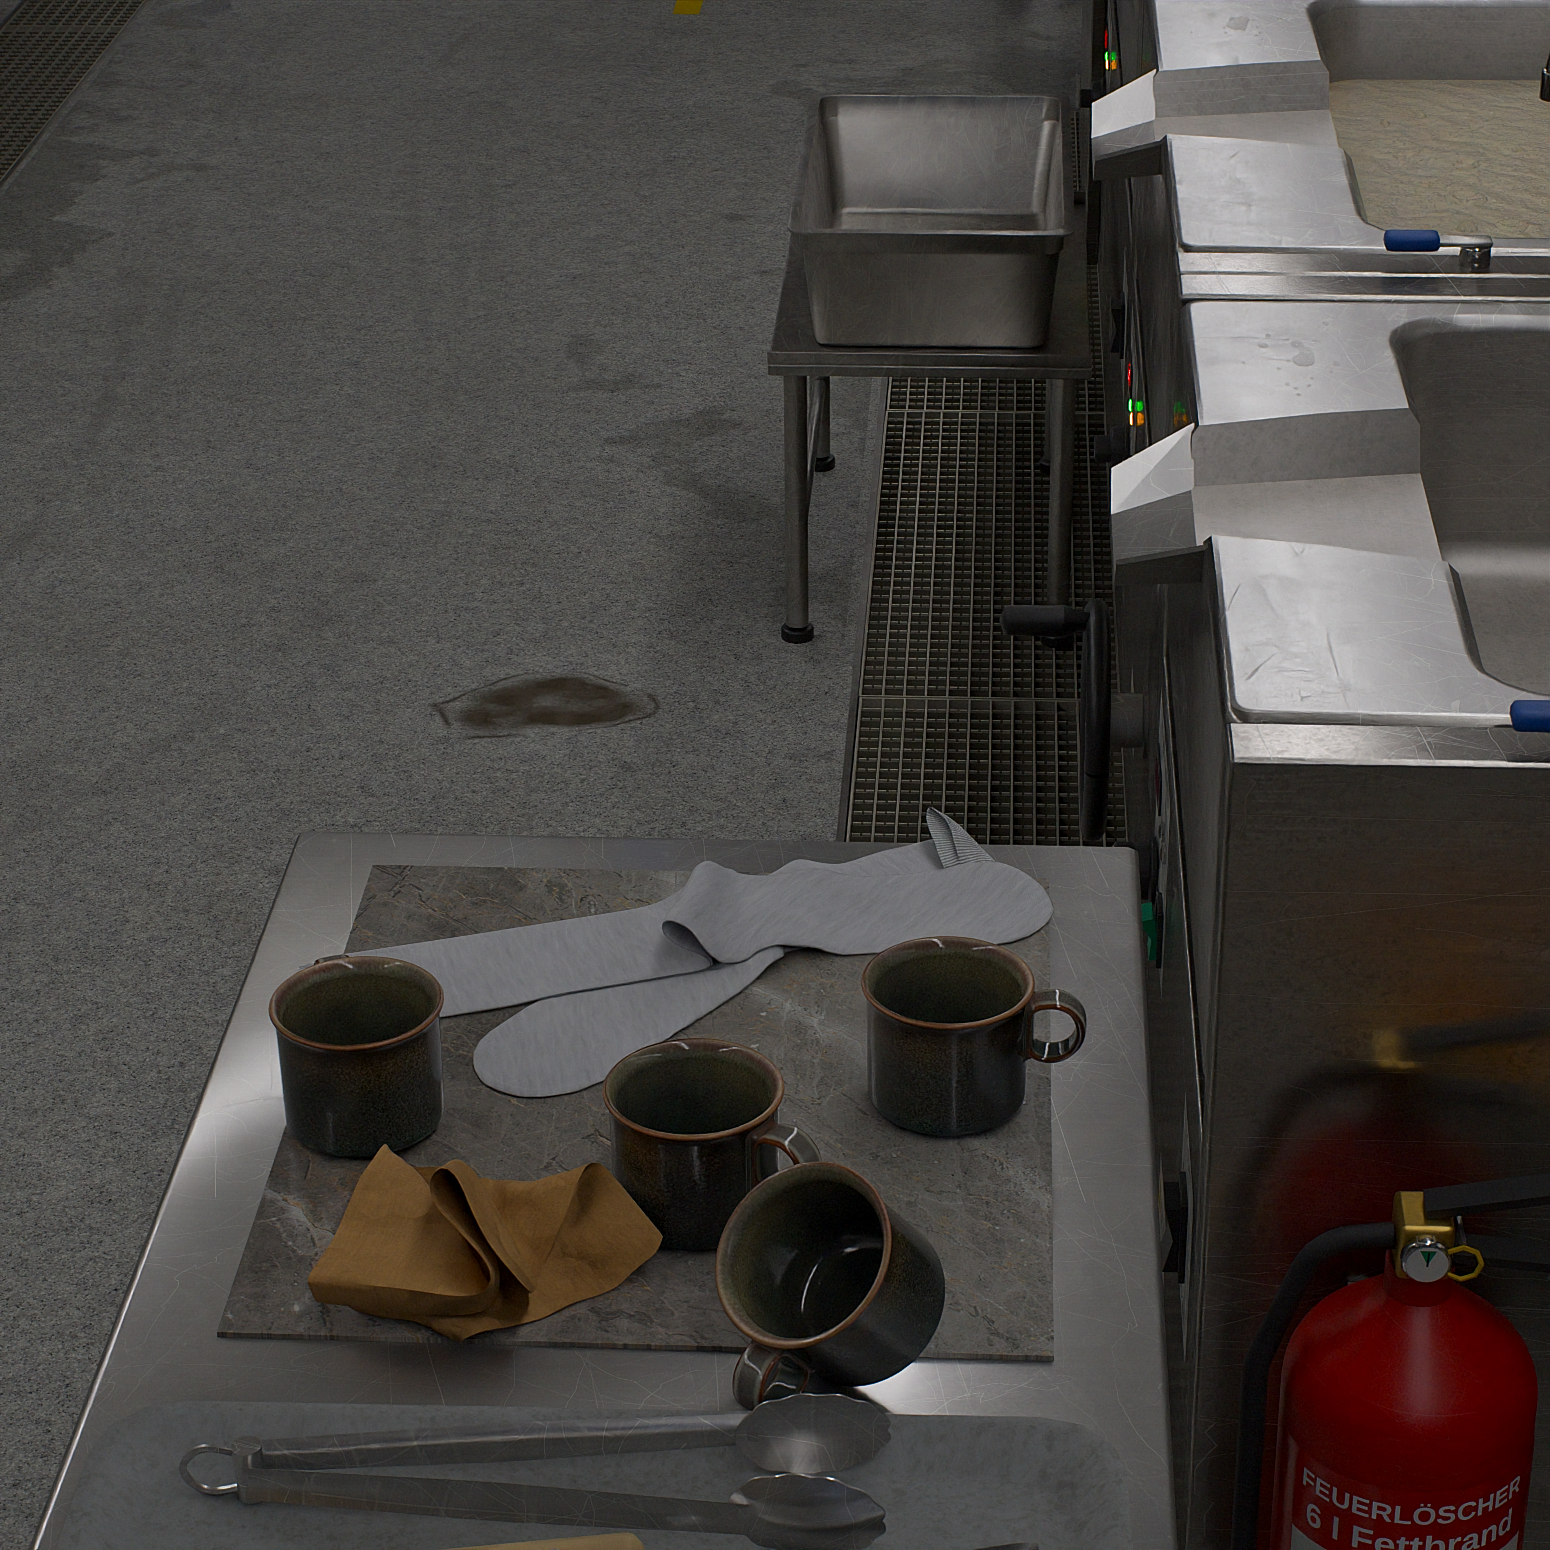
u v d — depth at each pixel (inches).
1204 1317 85.25
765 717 157.75
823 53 249.05
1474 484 104.37
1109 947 73.95
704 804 150.58
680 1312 62.72
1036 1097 68.71
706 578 170.97
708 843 78.15
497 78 244.75
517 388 193.30
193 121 236.94
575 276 209.04
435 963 73.33
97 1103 130.60
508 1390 60.99
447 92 242.00
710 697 159.58
